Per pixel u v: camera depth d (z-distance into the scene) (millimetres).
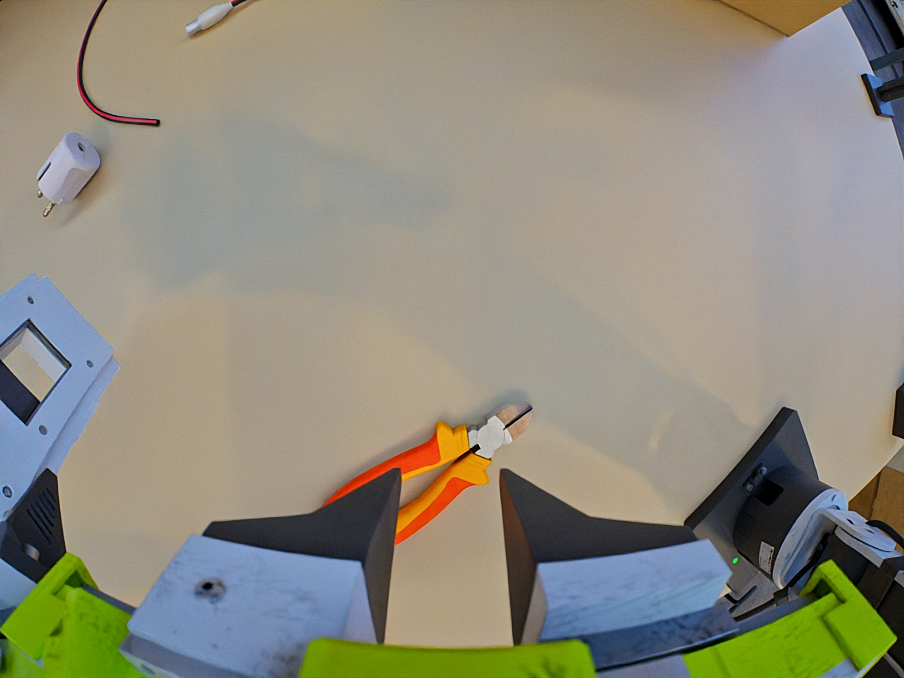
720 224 255
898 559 106
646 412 267
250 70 222
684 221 253
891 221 270
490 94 236
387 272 245
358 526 82
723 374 268
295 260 241
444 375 254
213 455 251
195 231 234
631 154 246
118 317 235
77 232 224
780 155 252
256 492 256
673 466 274
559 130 241
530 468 265
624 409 265
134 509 252
